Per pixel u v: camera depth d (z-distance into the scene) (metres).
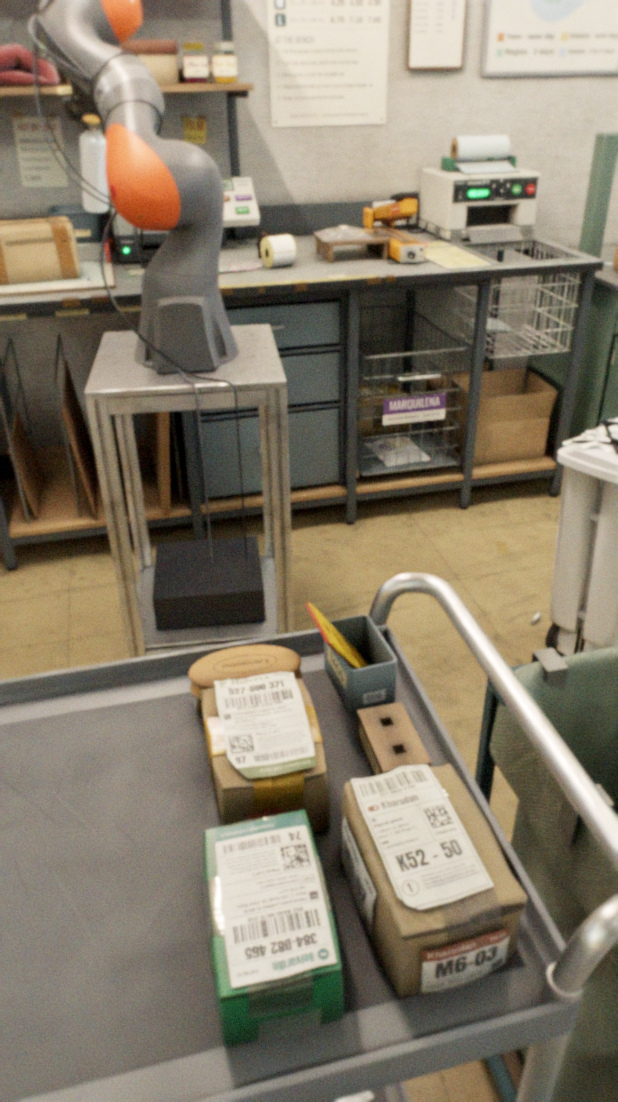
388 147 2.947
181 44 2.631
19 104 2.604
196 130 2.765
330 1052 0.528
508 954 0.567
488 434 2.892
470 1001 0.555
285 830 0.606
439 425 2.958
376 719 0.749
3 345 2.963
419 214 3.046
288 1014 0.522
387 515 2.915
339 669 0.801
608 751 1.084
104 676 0.843
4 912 0.618
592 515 1.903
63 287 2.281
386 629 0.885
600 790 0.820
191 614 2.075
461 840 0.572
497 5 2.794
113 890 0.633
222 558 2.198
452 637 2.292
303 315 2.469
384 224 3.021
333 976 0.519
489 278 2.483
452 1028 0.540
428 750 0.758
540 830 0.894
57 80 2.323
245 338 1.970
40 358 3.019
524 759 0.914
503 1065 1.182
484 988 0.563
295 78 2.757
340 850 0.663
